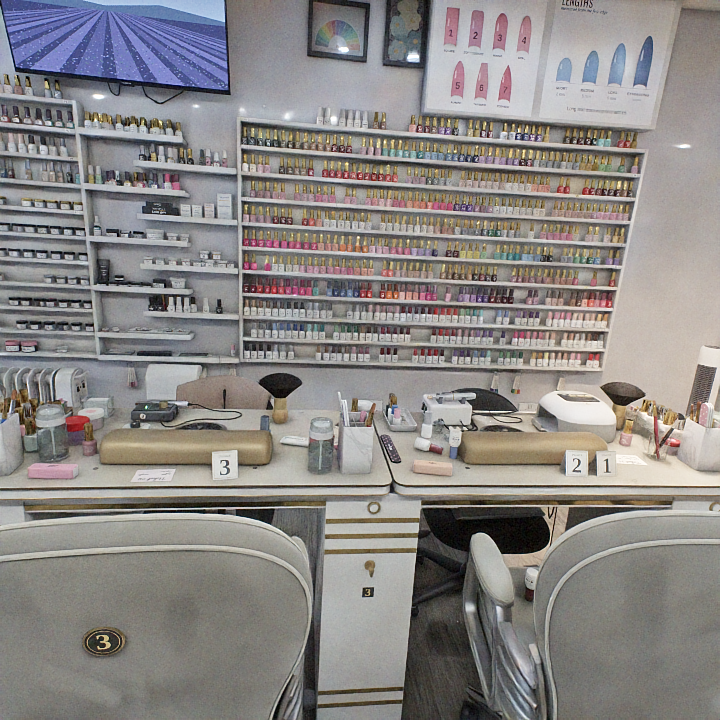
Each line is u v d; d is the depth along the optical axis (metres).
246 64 2.283
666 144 2.587
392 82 2.368
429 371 2.776
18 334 2.484
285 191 2.439
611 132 2.540
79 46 2.104
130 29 2.093
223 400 1.777
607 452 1.260
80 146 2.234
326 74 2.329
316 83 2.334
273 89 2.321
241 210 2.379
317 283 2.520
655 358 2.907
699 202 2.687
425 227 2.500
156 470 1.151
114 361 2.573
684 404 3.009
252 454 1.188
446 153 2.475
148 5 2.064
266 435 1.227
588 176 2.582
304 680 1.520
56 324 2.490
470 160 2.438
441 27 2.250
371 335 2.624
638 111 2.440
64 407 1.409
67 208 2.302
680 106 2.544
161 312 2.431
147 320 2.536
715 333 2.905
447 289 2.600
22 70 2.124
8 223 2.306
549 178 2.509
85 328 2.510
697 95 2.539
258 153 2.382
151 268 2.372
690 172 2.639
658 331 2.863
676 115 2.554
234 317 2.475
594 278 2.674
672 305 2.829
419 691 1.506
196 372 2.480
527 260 2.613
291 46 2.284
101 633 0.615
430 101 2.324
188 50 2.142
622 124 2.448
